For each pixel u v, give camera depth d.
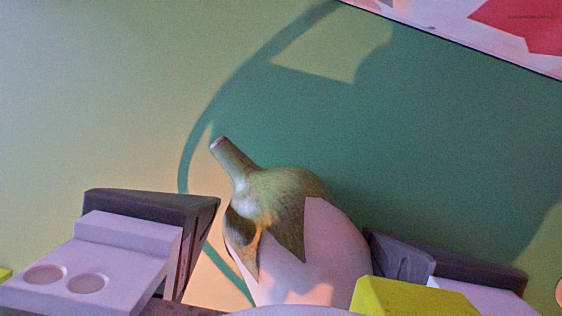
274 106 0.163
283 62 0.161
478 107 0.152
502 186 0.154
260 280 0.120
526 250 0.154
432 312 0.055
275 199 0.119
